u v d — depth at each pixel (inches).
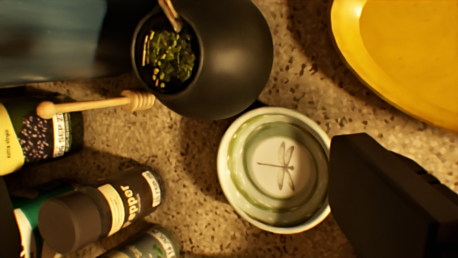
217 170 12.24
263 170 12.14
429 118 9.48
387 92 9.87
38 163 14.57
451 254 2.22
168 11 8.53
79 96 15.88
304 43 11.25
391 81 10.03
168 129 14.05
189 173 13.94
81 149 16.35
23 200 14.78
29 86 17.23
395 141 10.54
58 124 14.78
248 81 9.81
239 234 13.38
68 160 16.84
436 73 9.62
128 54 12.77
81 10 10.19
